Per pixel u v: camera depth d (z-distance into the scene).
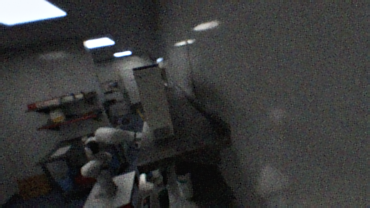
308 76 0.165
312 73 0.160
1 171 2.351
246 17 0.243
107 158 1.206
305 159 0.195
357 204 0.142
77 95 2.107
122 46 3.589
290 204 0.243
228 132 0.420
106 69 5.656
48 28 1.560
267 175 0.292
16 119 2.212
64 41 2.104
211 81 0.480
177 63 1.085
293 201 0.234
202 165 0.750
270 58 0.215
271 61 0.214
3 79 2.034
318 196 0.186
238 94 0.331
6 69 2.013
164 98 0.458
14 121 2.212
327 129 0.158
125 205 1.141
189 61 0.700
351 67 0.124
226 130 0.416
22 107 2.191
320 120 0.163
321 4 0.135
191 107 0.763
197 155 0.415
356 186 0.140
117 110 6.180
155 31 2.733
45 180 2.530
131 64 5.831
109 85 5.781
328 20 0.133
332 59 0.138
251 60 0.258
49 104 2.035
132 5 1.454
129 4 1.418
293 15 0.165
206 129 0.500
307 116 0.178
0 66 1.985
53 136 2.417
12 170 2.392
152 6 1.576
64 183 2.194
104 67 5.620
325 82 0.149
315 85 0.160
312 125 0.174
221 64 0.379
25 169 2.441
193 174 0.701
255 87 0.266
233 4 0.269
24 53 2.019
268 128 0.257
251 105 0.291
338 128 0.146
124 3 1.376
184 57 0.798
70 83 2.272
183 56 0.818
